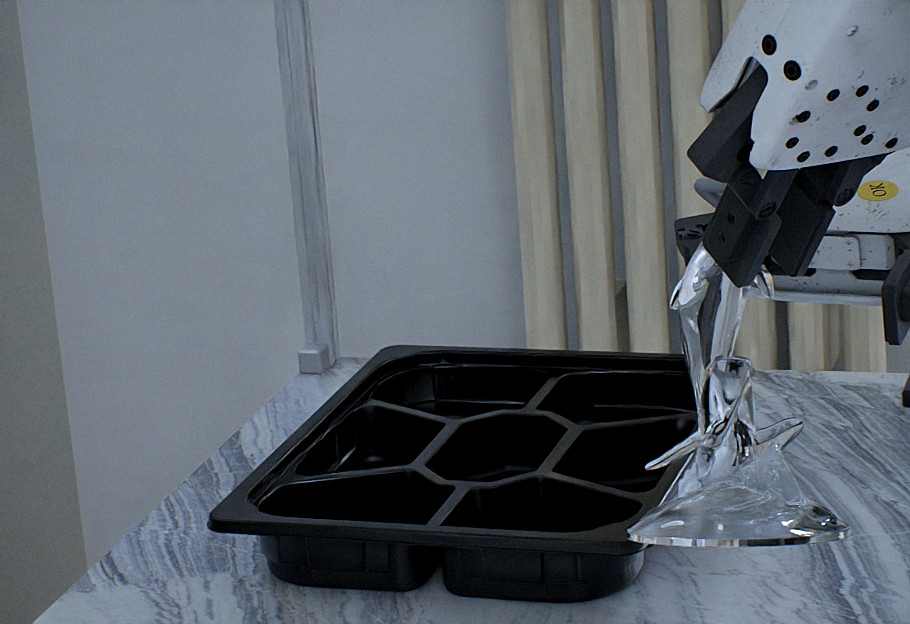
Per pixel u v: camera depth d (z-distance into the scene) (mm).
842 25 999
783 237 1125
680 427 1616
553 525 1540
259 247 2216
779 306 2095
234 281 2234
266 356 2247
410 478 1566
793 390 1764
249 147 2190
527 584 1450
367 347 2216
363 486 1564
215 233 2225
